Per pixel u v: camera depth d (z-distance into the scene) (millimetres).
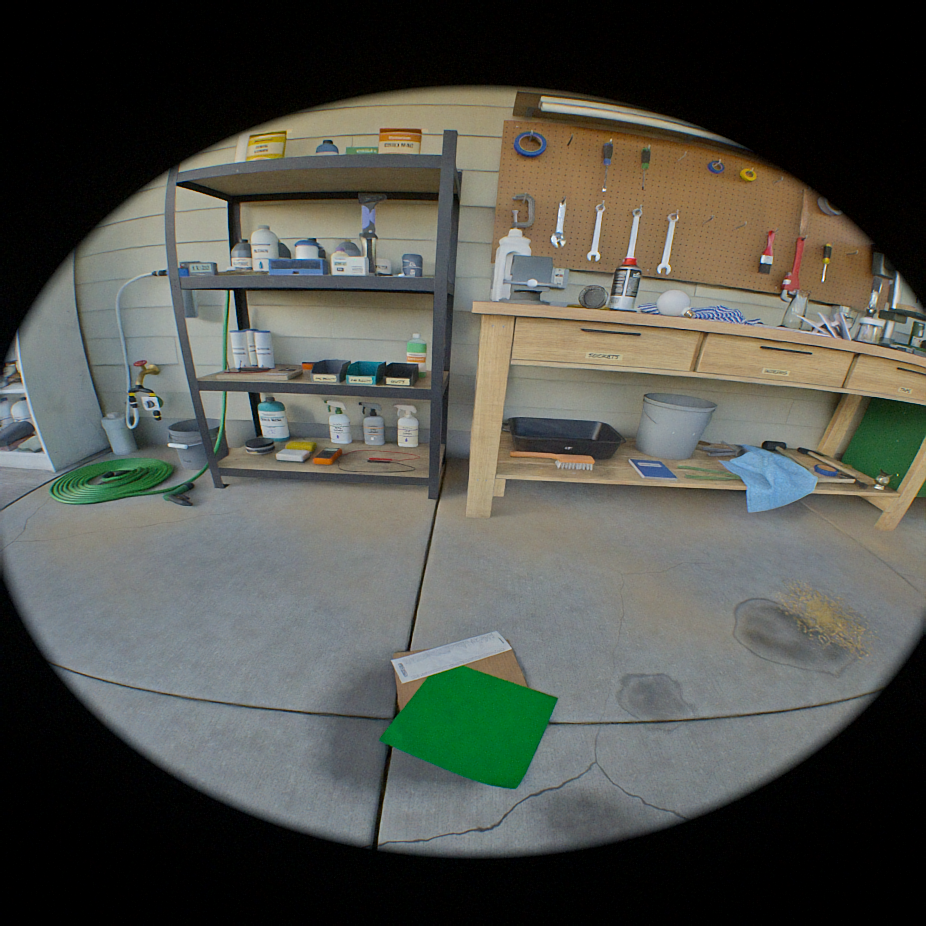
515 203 1446
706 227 1471
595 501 1732
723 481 1503
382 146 1207
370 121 1309
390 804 586
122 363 1817
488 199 1483
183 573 1119
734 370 1233
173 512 1436
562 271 1584
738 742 707
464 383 1893
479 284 1666
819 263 1516
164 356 1808
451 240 1539
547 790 625
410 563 1249
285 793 580
